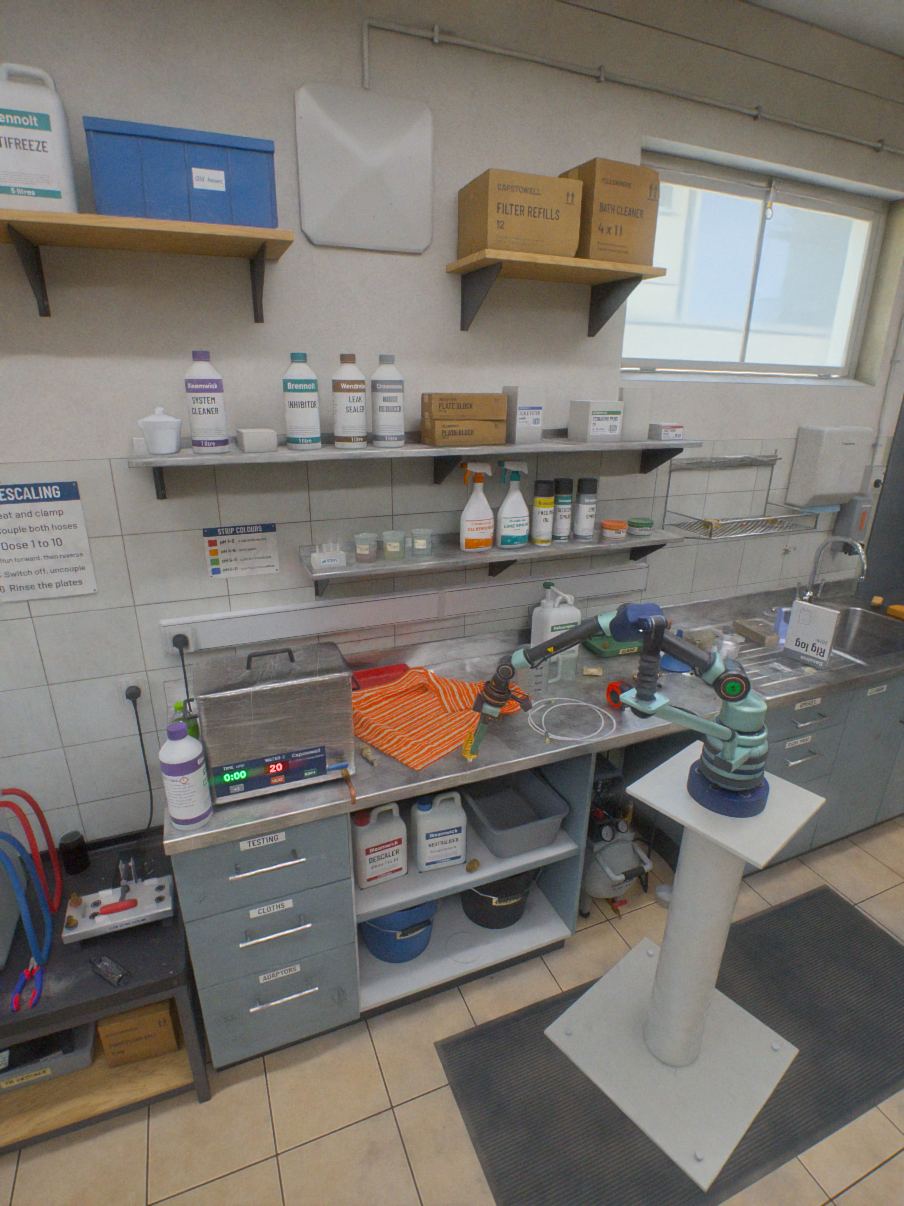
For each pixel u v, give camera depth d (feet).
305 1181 4.715
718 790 4.536
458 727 5.647
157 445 4.784
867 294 8.091
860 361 8.387
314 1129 5.065
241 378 5.295
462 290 5.749
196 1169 4.768
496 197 4.862
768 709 6.305
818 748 7.031
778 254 7.408
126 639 5.623
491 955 6.222
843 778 7.468
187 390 4.748
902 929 7.010
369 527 6.160
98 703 5.713
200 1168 4.775
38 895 4.971
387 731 5.510
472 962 6.143
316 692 4.530
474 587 6.736
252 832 4.449
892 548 10.713
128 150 3.886
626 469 7.111
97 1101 4.916
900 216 7.650
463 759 5.197
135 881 5.366
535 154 5.597
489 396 5.581
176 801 4.223
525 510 6.260
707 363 7.480
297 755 4.637
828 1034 5.839
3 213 3.706
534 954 6.640
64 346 4.737
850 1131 5.051
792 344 7.946
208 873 4.501
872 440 8.546
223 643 5.868
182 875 4.424
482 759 5.201
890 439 8.713
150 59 4.353
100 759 5.892
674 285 7.009
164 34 4.335
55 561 5.172
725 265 7.177
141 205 4.010
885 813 8.202
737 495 7.905
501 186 4.847
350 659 6.505
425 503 6.304
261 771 4.565
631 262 5.494
